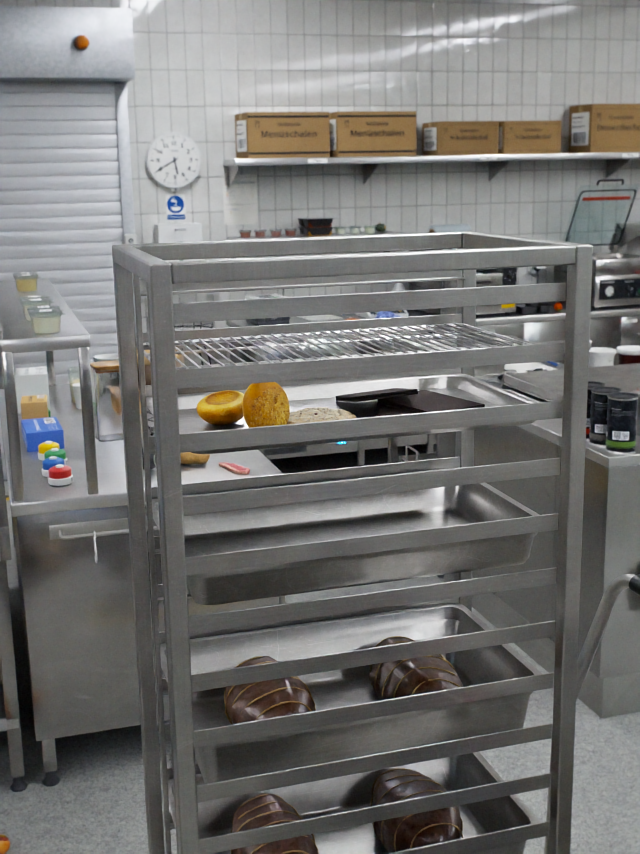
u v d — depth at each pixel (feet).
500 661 5.666
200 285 5.441
